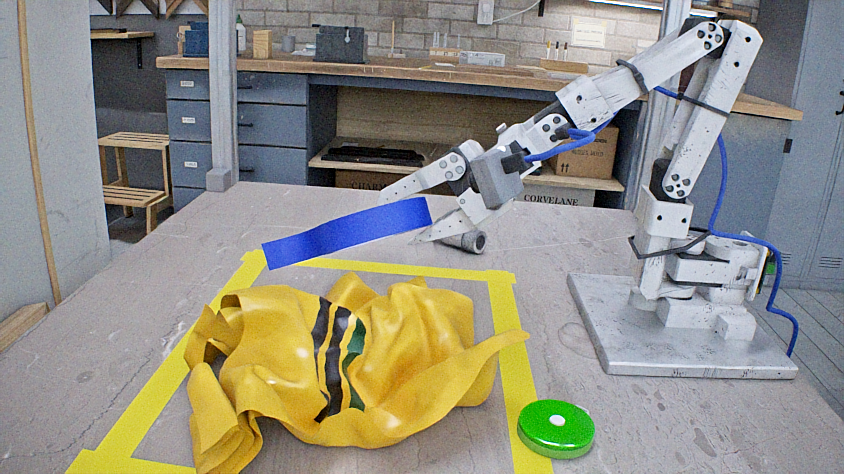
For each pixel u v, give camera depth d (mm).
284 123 2217
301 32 2685
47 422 321
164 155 2490
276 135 2235
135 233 2646
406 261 606
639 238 485
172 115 2223
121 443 315
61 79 735
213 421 299
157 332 436
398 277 567
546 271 606
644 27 2600
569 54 2665
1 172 599
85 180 824
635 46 2420
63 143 759
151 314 460
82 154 810
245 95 2184
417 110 2764
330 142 2671
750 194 2225
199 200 745
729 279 468
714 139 419
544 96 2157
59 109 740
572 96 424
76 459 296
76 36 755
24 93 623
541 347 461
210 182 779
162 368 391
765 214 2251
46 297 704
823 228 2433
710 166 2194
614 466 333
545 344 466
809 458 337
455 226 485
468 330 414
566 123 430
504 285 566
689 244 451
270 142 2246
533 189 2528
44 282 698
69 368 377
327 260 593
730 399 401
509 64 2696
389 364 368
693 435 361
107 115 2864
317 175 2483
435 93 2732
